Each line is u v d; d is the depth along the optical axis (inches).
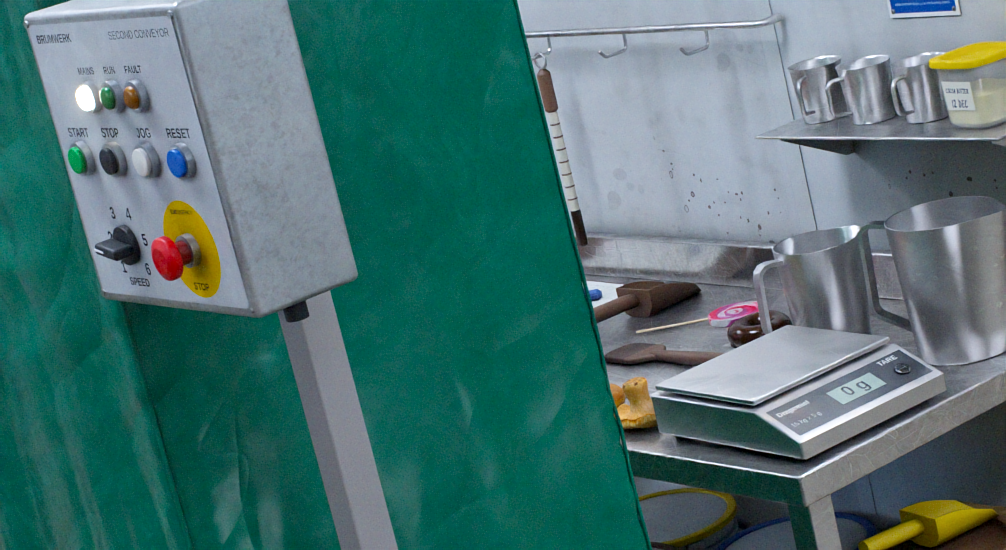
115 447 99.81
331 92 99.45
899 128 129.91
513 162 105.15
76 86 87.97
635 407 127.90
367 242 100.96
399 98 101.27
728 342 139.54
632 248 157.38
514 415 105.95
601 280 159.97
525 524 106.43
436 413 103.29
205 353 96.74
